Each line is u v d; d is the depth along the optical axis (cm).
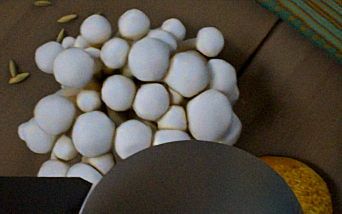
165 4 34.4
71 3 32.9
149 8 34.2
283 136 38.2
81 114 28.7
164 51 27.3
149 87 27.3
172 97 28.2
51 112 27.0
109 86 27.3
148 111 27.3
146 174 6.9
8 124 33.3
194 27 35.2
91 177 27.4
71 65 26.7
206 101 27.7
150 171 7.0
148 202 6.2
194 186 6.4
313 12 35.3
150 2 34.1
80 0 33.0
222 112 27.9
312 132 38.8
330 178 39.9
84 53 27.1
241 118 37.1
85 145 26.9
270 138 38.0
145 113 27.4
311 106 38.3
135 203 6.2
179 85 27.6
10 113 33.2
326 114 38.8
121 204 6.4
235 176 6.8
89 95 27.7
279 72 37.2
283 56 37.1
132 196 6.4
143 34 28.9
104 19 28.5
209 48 29.3
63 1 32.8
